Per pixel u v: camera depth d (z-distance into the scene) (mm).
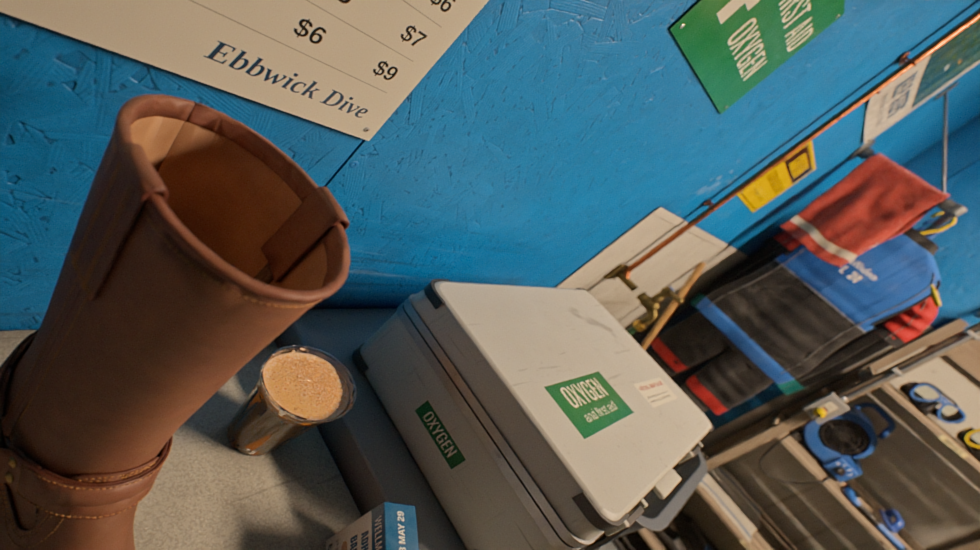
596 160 728
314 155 455
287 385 467
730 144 932
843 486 1828
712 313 1782
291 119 410
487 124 538
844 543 2061
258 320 211
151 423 257
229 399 534
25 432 276
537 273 1011
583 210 858
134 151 197
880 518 1790
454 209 651
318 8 338
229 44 329
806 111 981
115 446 265
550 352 642
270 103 381
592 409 593
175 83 340
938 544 1905
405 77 423
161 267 198
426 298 585
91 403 245
